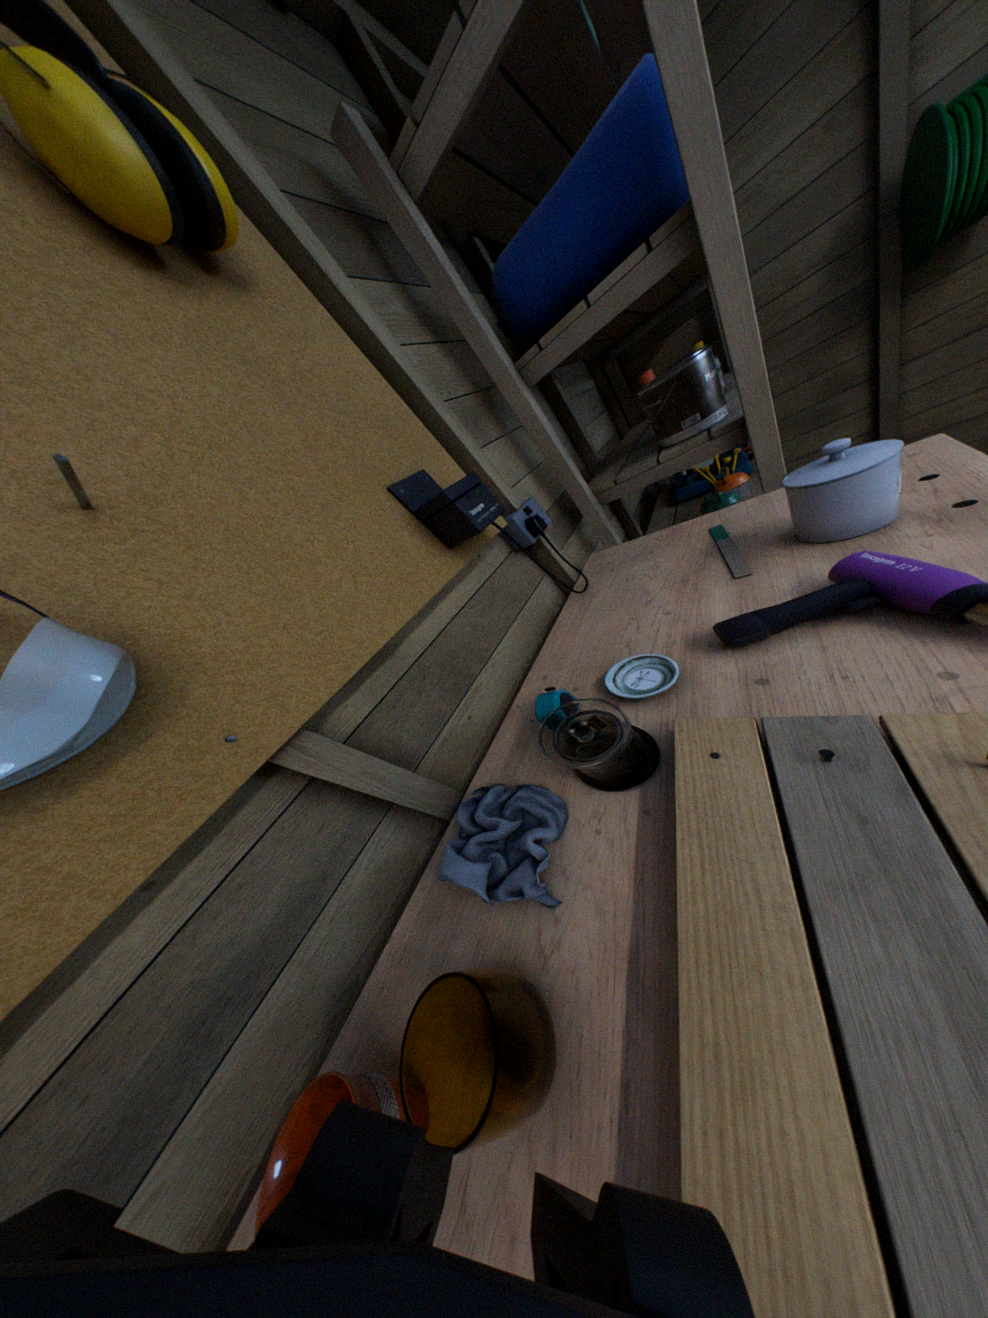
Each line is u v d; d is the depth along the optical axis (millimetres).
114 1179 236
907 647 303
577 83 595
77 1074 233
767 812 236
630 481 852
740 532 605
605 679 457
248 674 295
